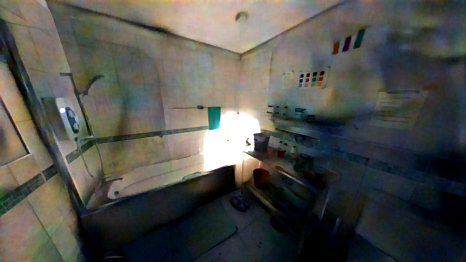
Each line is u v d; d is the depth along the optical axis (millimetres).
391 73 873
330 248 1142
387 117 914
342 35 1061
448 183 747
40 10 955
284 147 1599
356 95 1039
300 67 1391
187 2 1066
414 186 852
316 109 1312
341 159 1181
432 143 778
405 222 799
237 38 1673
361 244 922
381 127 947
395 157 904
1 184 568
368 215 947
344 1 1022
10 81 672
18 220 608
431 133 776
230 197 1868
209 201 1804
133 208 1212
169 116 1800
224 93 2226
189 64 1783
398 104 865
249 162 2073
